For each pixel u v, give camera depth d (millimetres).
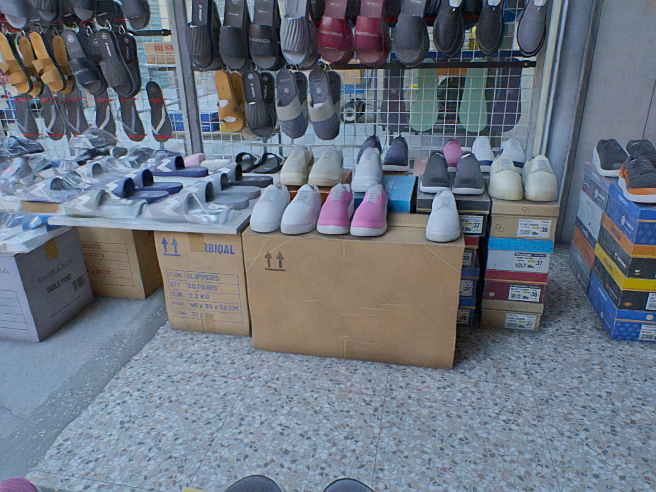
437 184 1512
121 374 1468
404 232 1384
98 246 1830
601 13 1923
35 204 1811
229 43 1982
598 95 2036
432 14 1952
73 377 1454
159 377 1451
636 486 1067
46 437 1233
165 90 9988
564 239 2298
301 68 2166
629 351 1516
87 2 1996
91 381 1433
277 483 435
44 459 1174
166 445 1206
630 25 1919
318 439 1213
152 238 1908
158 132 2406
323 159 1647
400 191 1615
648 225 1419
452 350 1424
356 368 1469
